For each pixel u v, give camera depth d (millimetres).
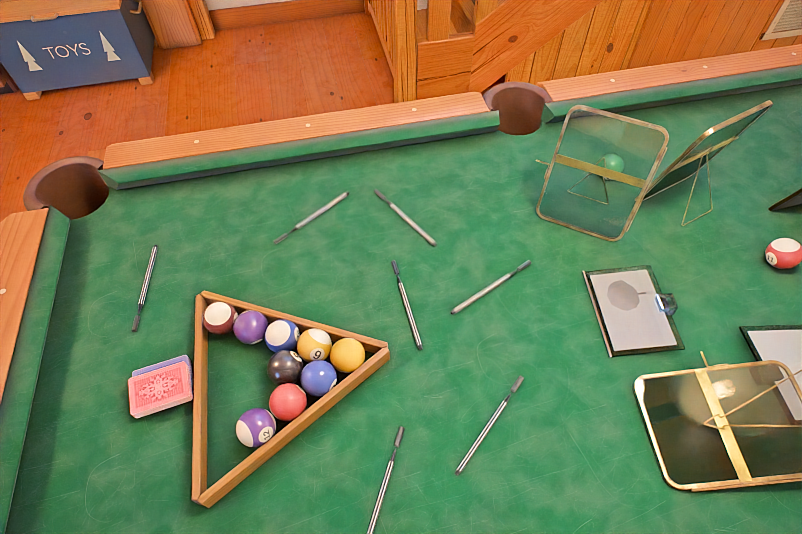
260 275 966
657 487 740
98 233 1030
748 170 1111
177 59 2725
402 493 739
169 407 801
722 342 873
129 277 967
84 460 772
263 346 879
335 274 965
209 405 819
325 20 2934
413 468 759
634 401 814
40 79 2467
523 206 1058
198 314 880
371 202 1070
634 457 764
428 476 752
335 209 1060
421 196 1078
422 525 715
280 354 810
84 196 1165
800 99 1251
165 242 1015
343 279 958
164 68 2679
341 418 804
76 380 847
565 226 1026
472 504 729
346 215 1050
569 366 851
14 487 742
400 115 1160
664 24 2298
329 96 2524
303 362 861
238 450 777
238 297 938
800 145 1155
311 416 780
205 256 993
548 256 983
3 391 791
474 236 1014
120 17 2323
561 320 901
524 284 946
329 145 1113
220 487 717
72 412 815
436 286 946
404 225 1033
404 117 1156
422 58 2186
